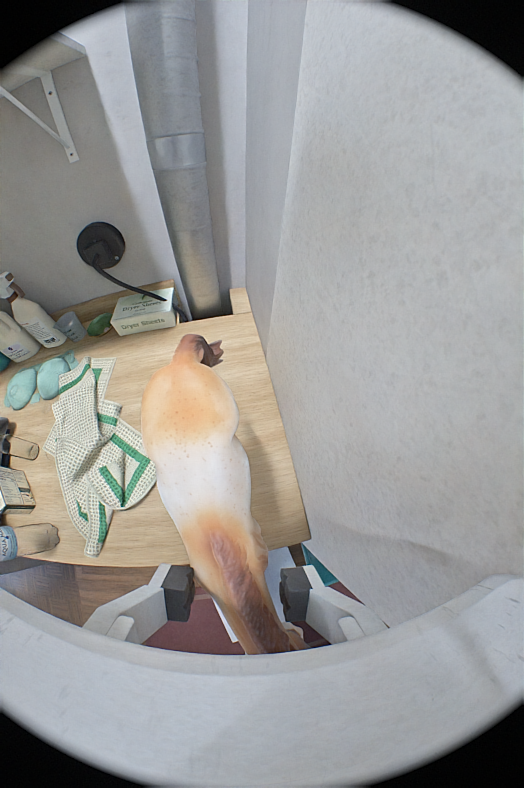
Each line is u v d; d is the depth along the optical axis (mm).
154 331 528
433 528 81
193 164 239
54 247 330
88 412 378
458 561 62
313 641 739
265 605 57
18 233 257
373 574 138
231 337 522
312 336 213
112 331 528
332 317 165
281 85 98
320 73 57
